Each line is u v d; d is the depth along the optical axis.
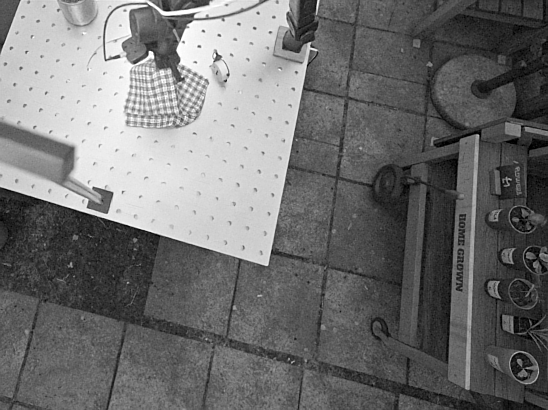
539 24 1.620
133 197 0.882
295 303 1.610
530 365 1.024
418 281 1.381
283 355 1.571
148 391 1.542
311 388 1.541
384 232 1.669
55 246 1.668
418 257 1.399
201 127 0.916
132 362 1.565
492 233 1.178
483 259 1.162
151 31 0.604
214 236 0.862
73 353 1.574
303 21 0.781
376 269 1.637
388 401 1.531
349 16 1.890
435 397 1.538
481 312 1.130
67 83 0.941
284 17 0.976
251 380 1.549
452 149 1.327
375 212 1.687
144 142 0.909
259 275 1.634
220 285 1.627
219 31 0.968
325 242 1.663
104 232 1.680
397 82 1.815
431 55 1.848
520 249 1.094
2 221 1.691
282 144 0.906
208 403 1.533
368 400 1.532
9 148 0.272
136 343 1.580
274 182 0.887
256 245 0.858
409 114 1.781
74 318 1.602
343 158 1.740
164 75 0.832
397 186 1.521
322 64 1.836
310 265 1.642
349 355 1.566
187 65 0.949
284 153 0.901
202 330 1.594
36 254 1.662
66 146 0.281
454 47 1.851
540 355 1.313
